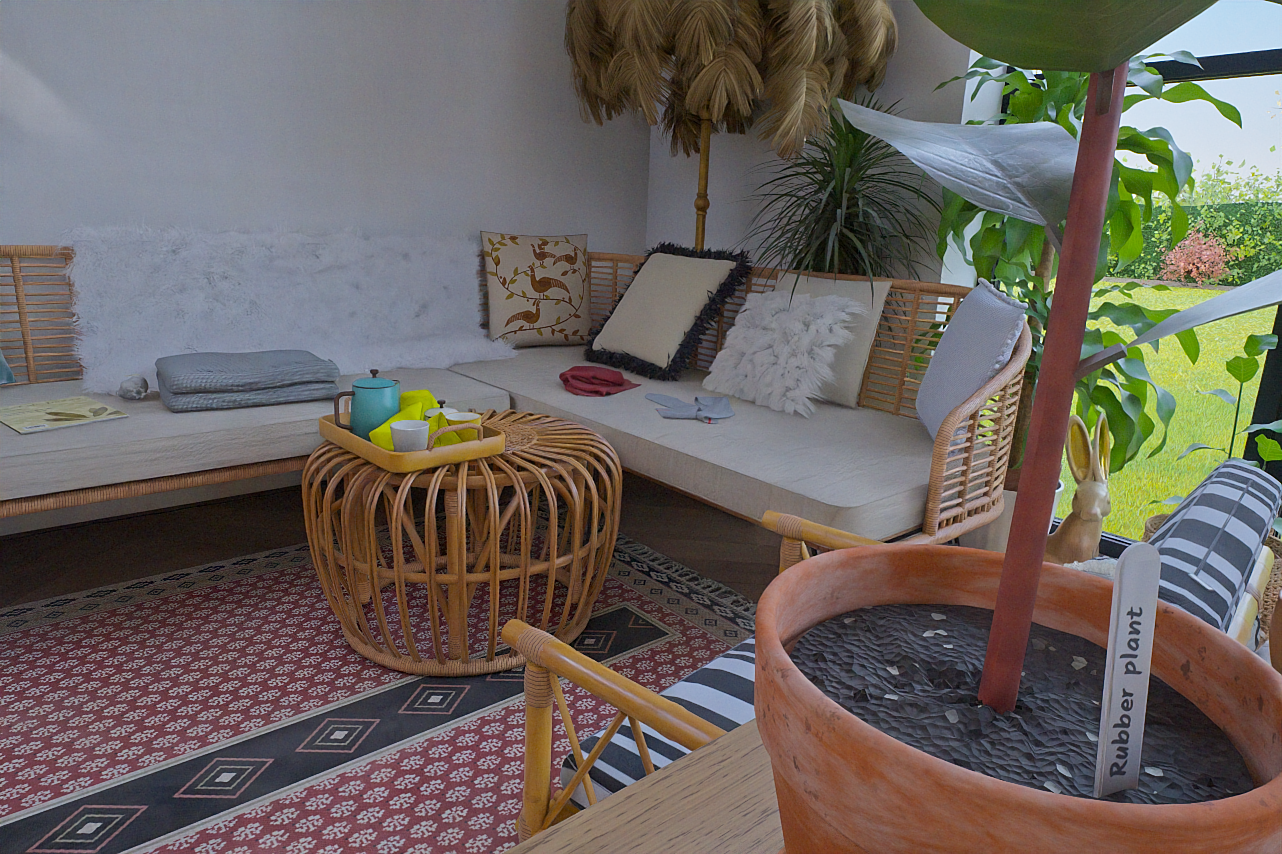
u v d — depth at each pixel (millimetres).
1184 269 18775
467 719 1548
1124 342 2251
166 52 2319
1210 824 193
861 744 219
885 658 308
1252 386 6064
